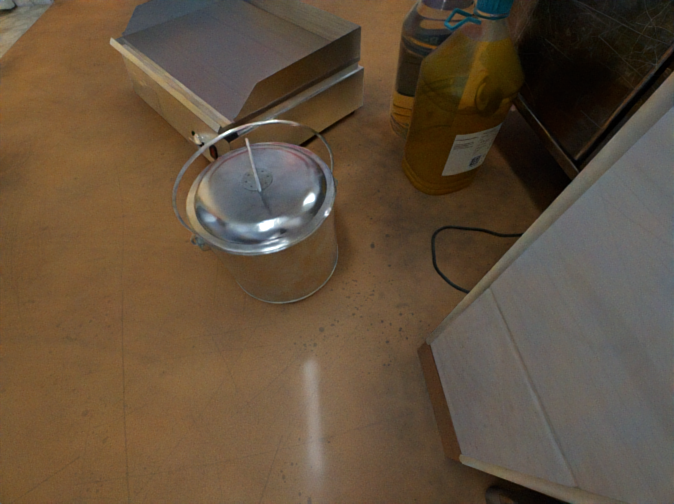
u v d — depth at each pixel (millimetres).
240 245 370
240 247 369
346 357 474
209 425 430
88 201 673
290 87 603
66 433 431
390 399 440
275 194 390
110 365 480
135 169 724
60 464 411
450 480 388
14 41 1119
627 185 119
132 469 406
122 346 495
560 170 673
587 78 434
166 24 803
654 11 342
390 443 411
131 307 532
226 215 375
